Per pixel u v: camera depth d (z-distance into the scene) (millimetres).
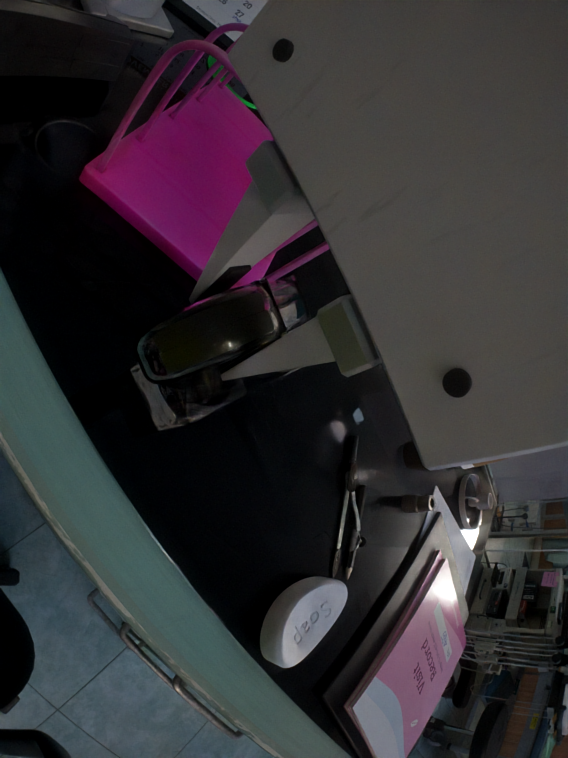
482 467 683
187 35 370
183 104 287
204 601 244
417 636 381
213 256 133
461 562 537
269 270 369
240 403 308
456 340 70
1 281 204
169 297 283
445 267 67
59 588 747
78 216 241
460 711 1921
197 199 300
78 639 736
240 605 262
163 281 282
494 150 53
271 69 78
